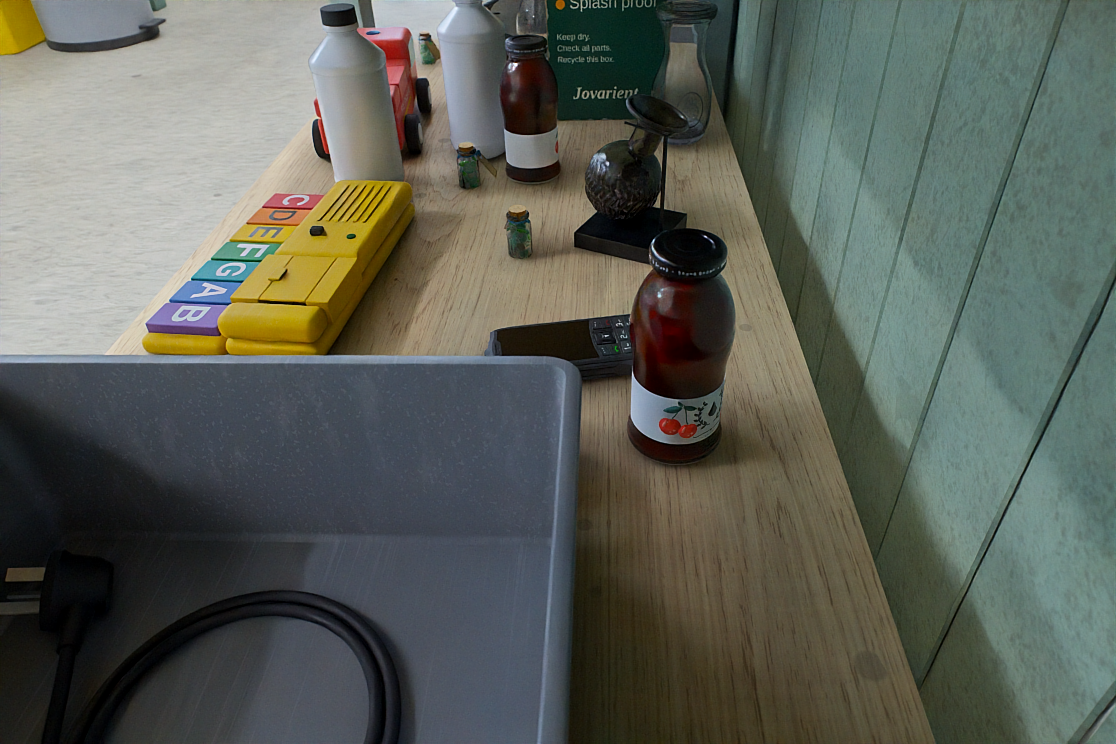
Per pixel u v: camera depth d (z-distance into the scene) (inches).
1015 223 14.47
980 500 15.78
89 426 14.77
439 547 16.03
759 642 14.25
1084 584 12.35
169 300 22.80
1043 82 13.56
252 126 63.94
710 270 15.12
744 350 21.48
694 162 32.01
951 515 17.10
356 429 14.51
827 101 26.79
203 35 88.38
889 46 21.00
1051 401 13.33
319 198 28.11
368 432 14.54
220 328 21.08
